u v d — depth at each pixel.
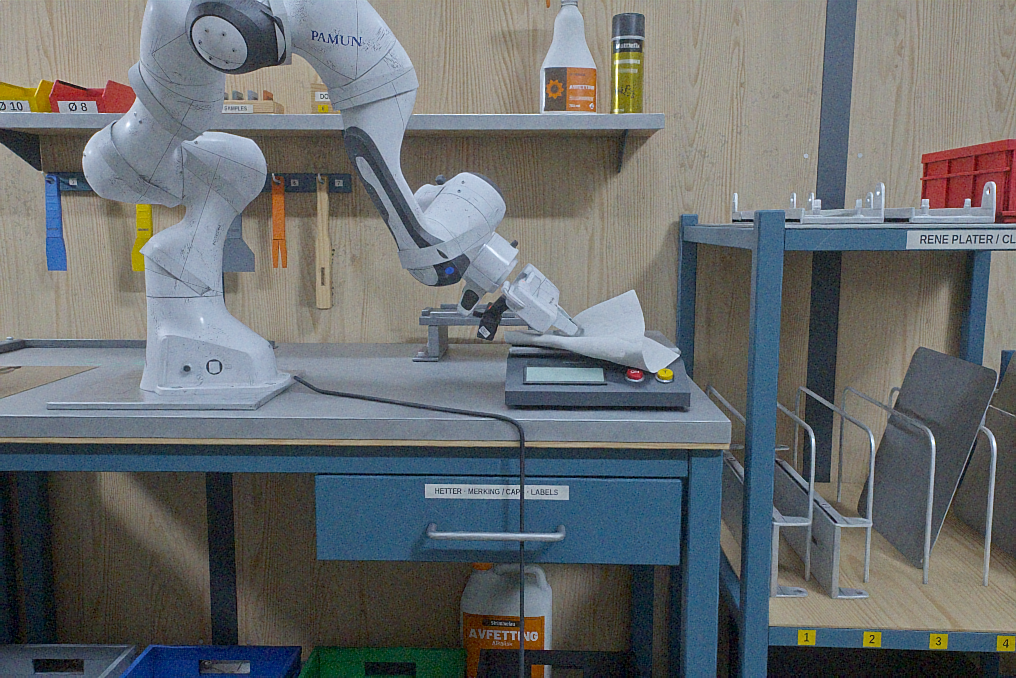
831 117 1.917
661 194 1.953
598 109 1.933
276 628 2.123
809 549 1.451
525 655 1.777
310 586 2.106
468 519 1.282
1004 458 1.679
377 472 1.278
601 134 1.890
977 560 1.556
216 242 1.394
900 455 1.690
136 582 2.120
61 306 2.036
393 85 1.170
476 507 1.279
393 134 1.193
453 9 1.916
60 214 1.949
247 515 2.088
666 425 1.231
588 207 1.962
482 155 1.956
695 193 1.950
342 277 2.003
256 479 2.075
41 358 1.778
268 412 1.280
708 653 1.292
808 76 1.909
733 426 2.017
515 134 1.891
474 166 1.959
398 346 1.954
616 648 2.099
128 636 2.139
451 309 1.886
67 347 1.925
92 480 2.089
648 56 1.915
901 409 1.742
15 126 1.780
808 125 1.922
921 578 1.475
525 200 1.965
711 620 1.285
